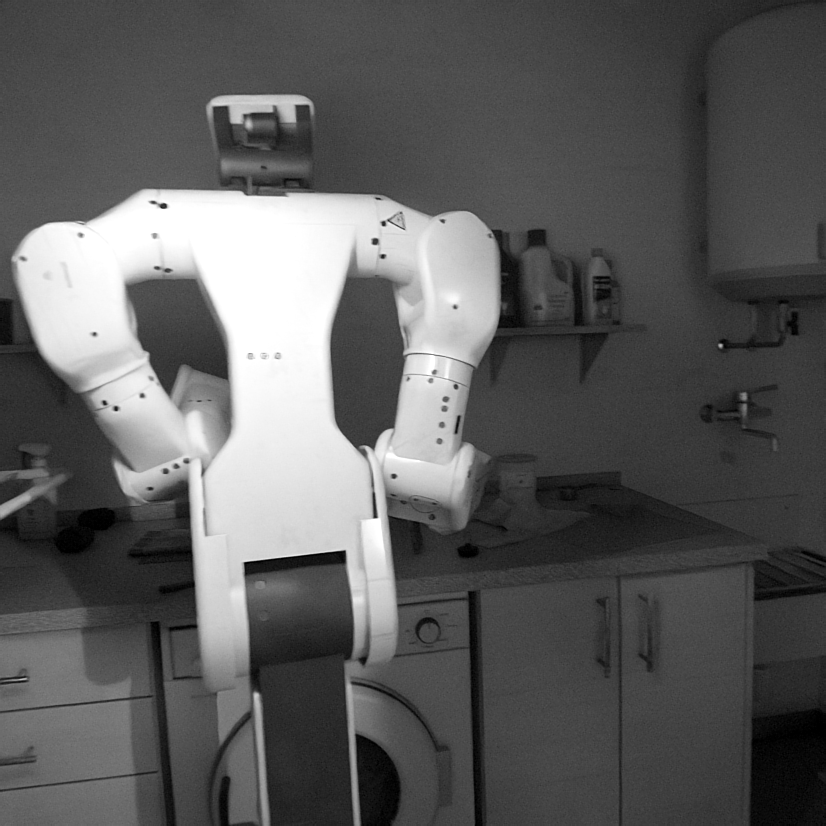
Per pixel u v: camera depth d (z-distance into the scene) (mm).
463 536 1531
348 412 2033
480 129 2042
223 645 756
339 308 2006
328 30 1943
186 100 1888
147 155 1880
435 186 2030
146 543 1628
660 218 2166
